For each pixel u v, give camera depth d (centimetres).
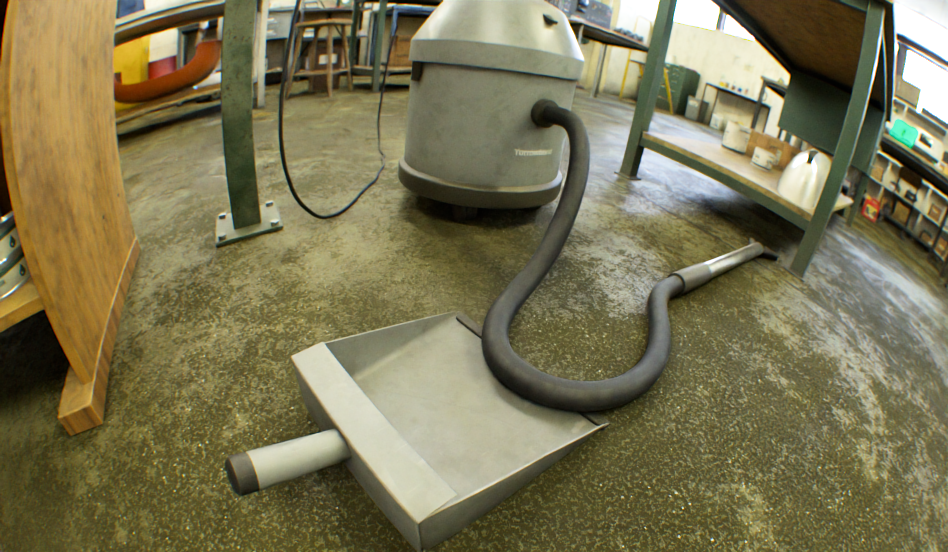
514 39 52.6
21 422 18.1
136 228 58.9
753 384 50.1
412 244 65.7
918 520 29.6
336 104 187.6
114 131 35.9
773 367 54.1
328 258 58.7
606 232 82.7
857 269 114.5
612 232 83.4
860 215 283.6
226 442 30.5
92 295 29.3
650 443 39.9
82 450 21.9
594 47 586.6
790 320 67.6
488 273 61.8
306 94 230.7
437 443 36.1
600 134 192.8
